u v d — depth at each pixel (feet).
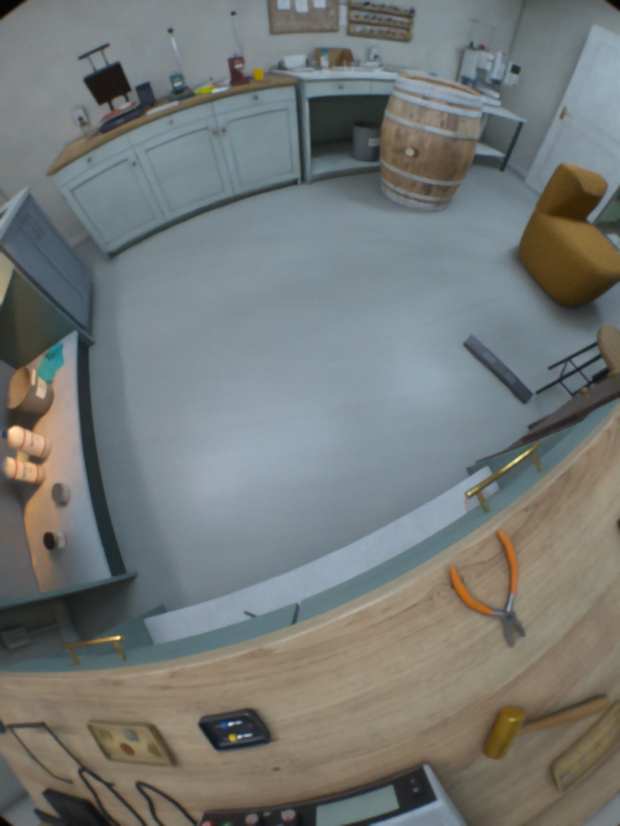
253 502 3.725
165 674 0.685
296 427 4.041
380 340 4.466
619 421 0.936
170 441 4.010
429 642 0.724
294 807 0.438
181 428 4.070
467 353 4.382
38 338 3.680
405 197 5.488
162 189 4.661
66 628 2.786
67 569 2.819
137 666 0.752
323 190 5.990
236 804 0.463
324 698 0.670
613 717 0.424
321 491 3.758
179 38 2.377
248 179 5.414
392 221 5.515
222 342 4.522
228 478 3.830
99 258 5.596
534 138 5.448
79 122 2.936
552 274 4.347
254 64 3.689
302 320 4.614
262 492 3.766
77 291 4.268
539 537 0.811
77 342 4.264
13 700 0.503
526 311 4.707
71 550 2.912
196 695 0.663
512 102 5.030
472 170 6.787
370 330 4.529
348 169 5.975
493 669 0.664
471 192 6.190
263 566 3.453
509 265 5.138
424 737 0.588
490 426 3.978
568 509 0.833
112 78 2.218
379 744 0.590
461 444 3.906
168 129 3.469
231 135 4.200
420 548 1.218
